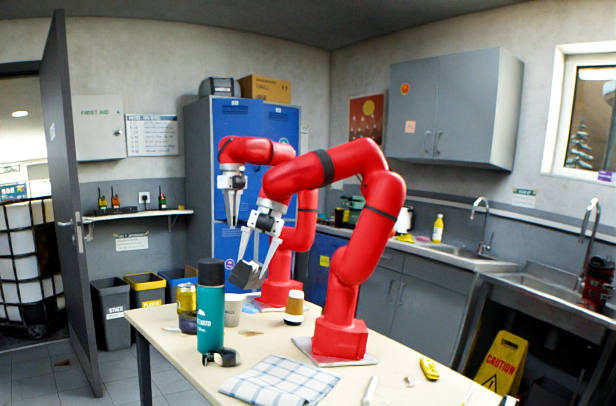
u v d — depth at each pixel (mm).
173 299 2852
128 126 2401
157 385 2419
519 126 1385
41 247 2926
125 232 2821
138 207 2750
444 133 1645
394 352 995
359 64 2226
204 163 2379
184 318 1127
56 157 1934
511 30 1153
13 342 3230
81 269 1905
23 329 3213
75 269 2034
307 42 2298
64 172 1764
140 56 2159
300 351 1016
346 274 781
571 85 1084
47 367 2740
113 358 2802
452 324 1795
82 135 2240
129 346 2947
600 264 1045
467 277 1630
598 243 1208
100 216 2513
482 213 1820
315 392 809
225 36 2204
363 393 811
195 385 912
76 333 2594
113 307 2731
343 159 718
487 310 1748
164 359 2740
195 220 2745
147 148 2522
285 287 1291
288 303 1166
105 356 2841
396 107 1870
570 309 1125
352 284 795
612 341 985
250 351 1026
